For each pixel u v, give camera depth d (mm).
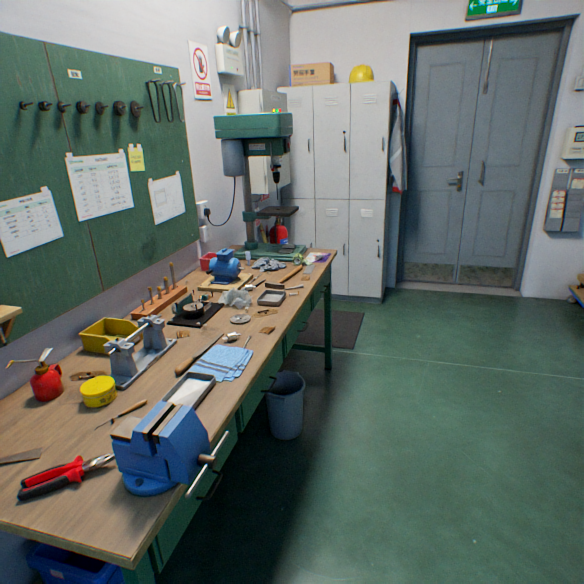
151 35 1753
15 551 1318
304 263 2266
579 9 2873
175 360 1384
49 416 1137
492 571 1502
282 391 2256
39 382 1178
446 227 3858
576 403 2337
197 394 1199
